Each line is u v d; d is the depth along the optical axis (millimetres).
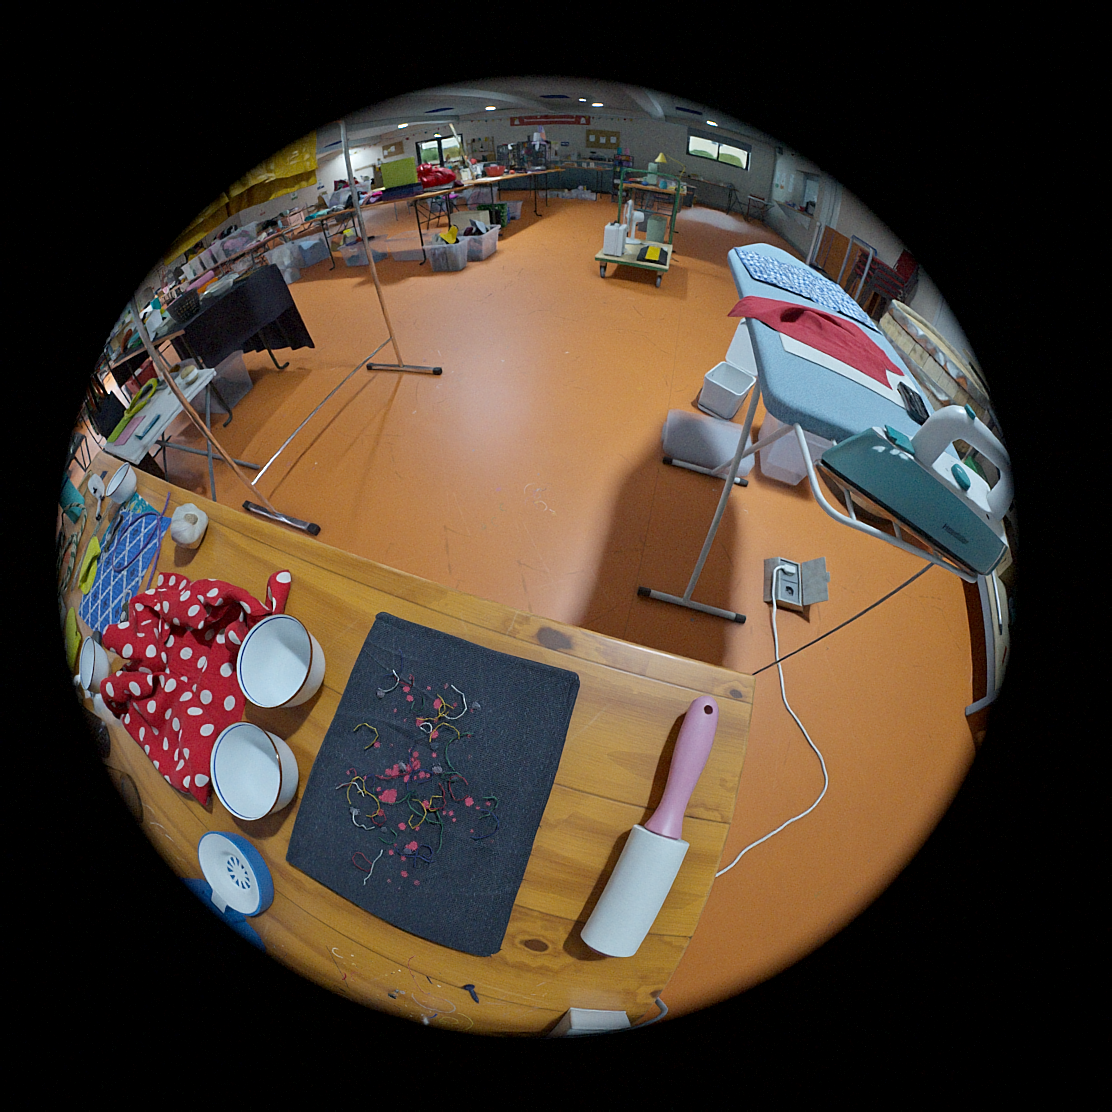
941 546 243
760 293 501
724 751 271
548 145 3804
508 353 1915
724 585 1173
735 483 1402
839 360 387
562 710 279
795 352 383
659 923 199
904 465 231
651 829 219
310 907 196
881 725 875
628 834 242
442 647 305
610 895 194
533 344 1963
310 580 363
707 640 1080
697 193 6634
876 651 1011
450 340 2031
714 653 1058
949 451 307
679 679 305
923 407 336
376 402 1731
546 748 264
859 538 1257
